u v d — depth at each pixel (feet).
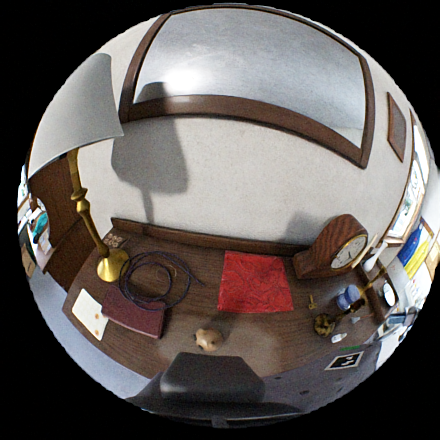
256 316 0.914
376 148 0.783
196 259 1.358
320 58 0.343
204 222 1.474
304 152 1.011
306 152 1.009
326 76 0.480
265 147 1.023
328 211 1.337
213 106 0.779
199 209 1.384
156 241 1.451
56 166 0.570
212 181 1.214
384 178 0.961
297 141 0.964
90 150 0.915
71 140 0.197
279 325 0.836
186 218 1.453
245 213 1.394
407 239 1.724
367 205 1.240
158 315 0.730
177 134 0.968
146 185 1.235
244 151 1.054
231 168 1.142
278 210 1.360
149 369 0.337
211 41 0.382
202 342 0.487
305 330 0.763
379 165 0.890
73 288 0.521
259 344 0.692
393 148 0.635
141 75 0.526
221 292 1.069
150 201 1.342
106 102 0.309
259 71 0.599
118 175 1.153
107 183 1.199
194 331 0.741
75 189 0.485
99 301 0.625
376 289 0.937
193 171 1.162
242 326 0.830
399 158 0.662
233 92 0.734
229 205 1.348
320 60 0.364
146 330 0.592
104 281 0.816
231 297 1.039
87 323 0.358
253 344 0.694
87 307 0.489
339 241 0.956
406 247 1.689
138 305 0.717
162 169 1.145
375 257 1.167
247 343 0.701
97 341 0.287
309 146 0.973
